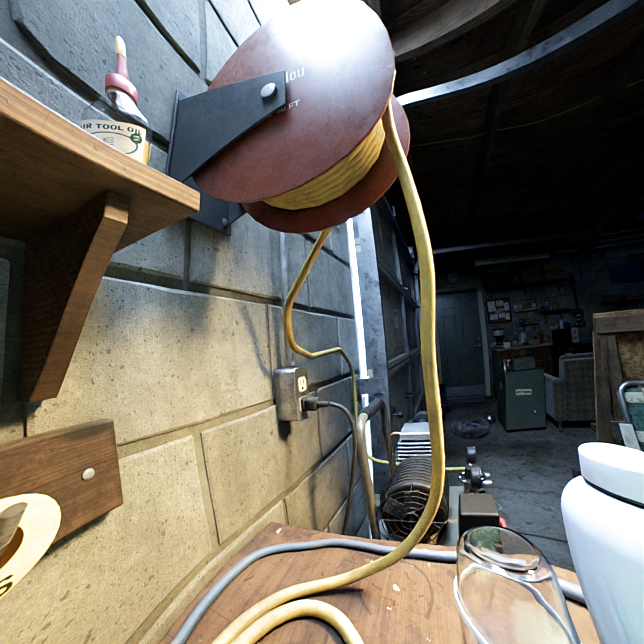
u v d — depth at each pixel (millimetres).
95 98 268
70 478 200
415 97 1045
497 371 3419
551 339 4201
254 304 538
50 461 190
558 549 1209
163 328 342
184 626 248
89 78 262
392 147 268
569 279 4369
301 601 262
